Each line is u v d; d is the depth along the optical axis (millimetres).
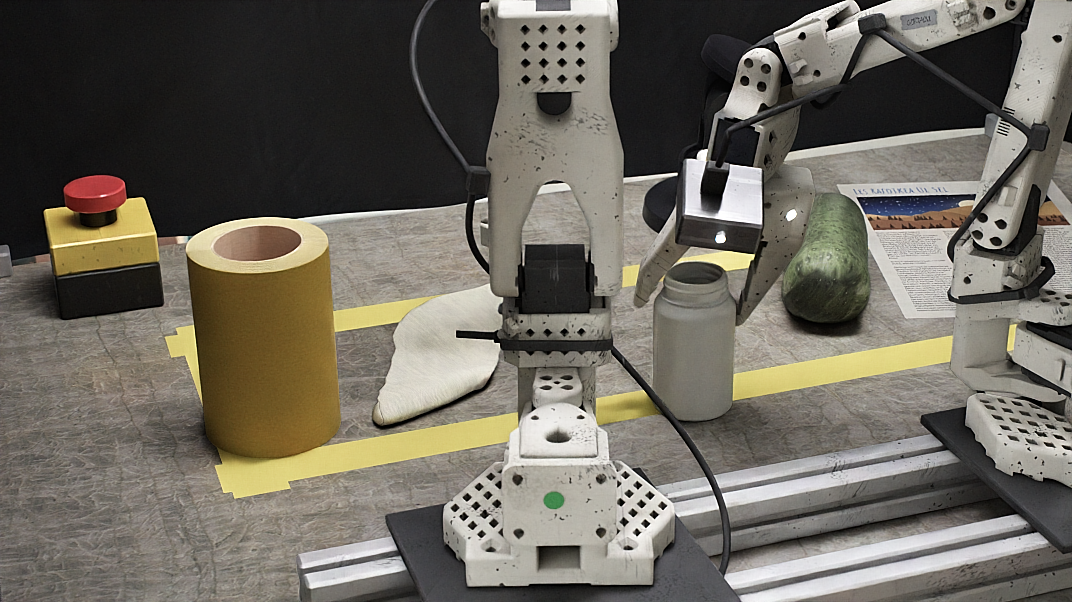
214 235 982
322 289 966
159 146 1245
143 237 1145
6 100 1197
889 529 911
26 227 1237
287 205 1296
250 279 937
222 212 1274
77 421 1028
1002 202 861
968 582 843
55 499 949
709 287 985
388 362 1091
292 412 976
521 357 839
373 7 1248
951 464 915
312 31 1248
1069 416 901
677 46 1334
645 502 837
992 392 1045
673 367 1003
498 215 811
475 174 798
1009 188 857
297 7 1239
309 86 1265
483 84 1299
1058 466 876
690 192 882
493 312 1147
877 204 1313
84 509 939
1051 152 892
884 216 1291
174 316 1155
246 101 1250
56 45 1195
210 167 1258
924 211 1299
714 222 873
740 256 1230
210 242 973
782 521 897
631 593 800
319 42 1253
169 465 980
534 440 784
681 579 809
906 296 1166
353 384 1065
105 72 1214
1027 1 838
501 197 807
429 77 1276
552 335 834
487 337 864
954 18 841
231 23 1223
